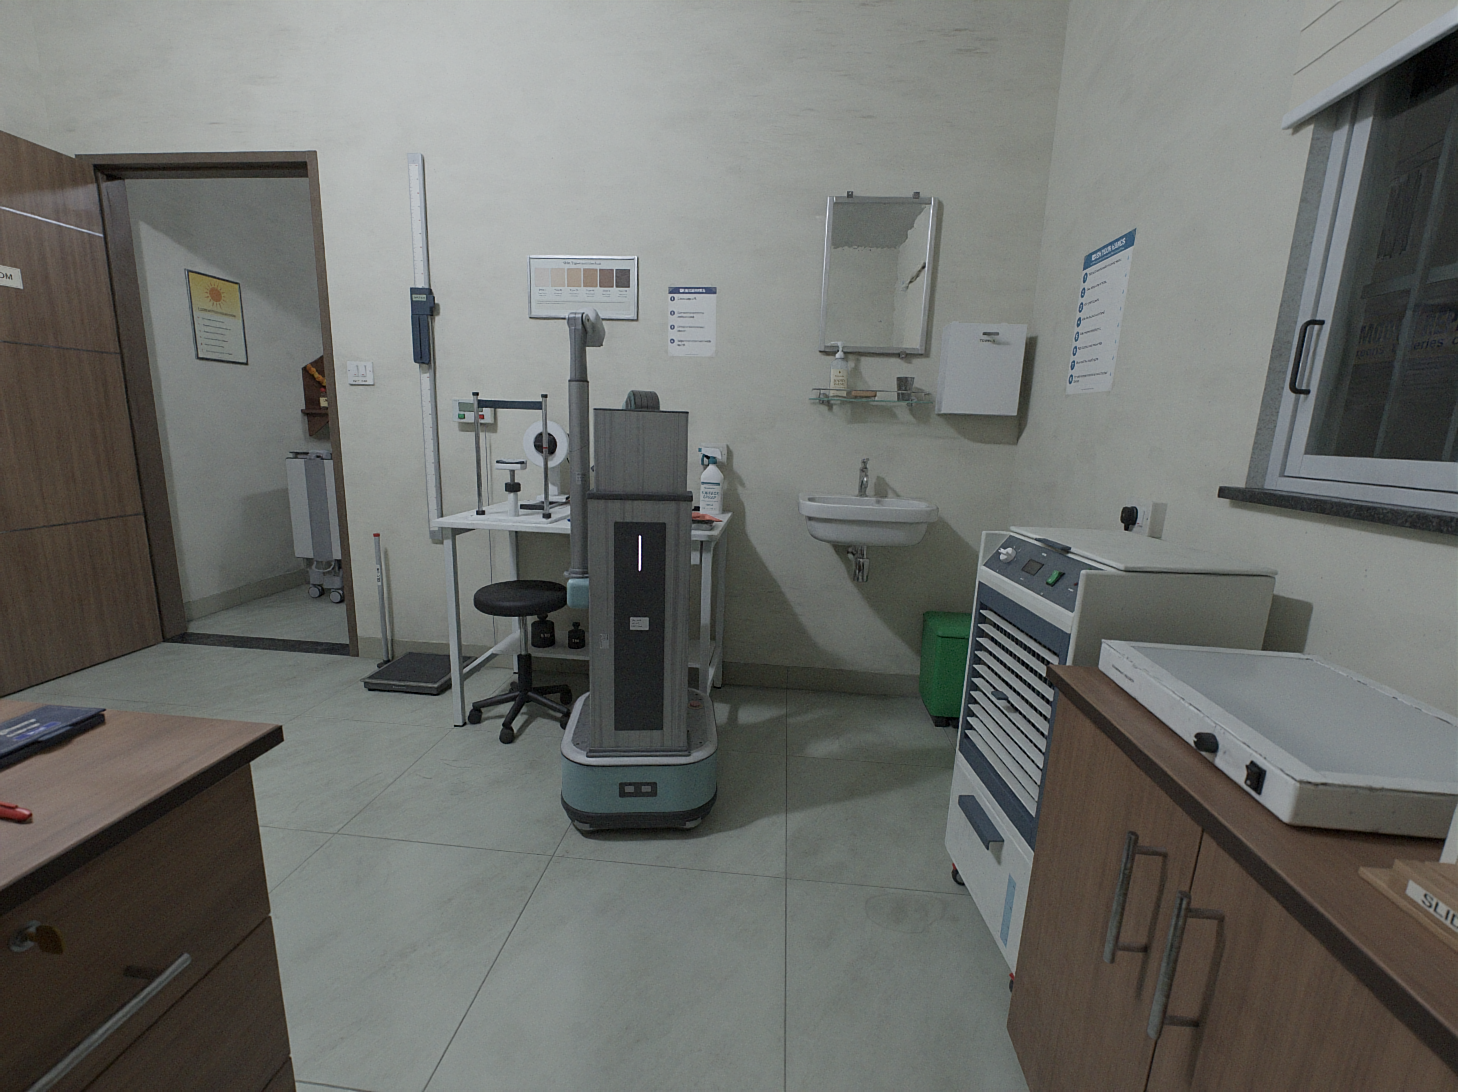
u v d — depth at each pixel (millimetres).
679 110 2284
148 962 579
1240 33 1261
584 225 2393
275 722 2215
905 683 2625
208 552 3343
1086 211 1915
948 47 2166
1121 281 1688
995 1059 1104
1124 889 694
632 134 2315
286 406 3817
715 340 2432
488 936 1331
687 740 1693
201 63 2403
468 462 2621
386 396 2598
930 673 2378
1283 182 1132
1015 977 1070
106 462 2630
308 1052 1070
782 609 2621
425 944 1304
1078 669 953
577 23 2258
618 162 2338
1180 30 1468
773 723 2353
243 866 682
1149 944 705
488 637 2771
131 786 570
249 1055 701
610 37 2257
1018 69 2160
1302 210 1096
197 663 2701
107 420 2624
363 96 2374
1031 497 2235
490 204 2410
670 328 2439
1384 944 437
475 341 2519
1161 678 786
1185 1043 635
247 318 3504
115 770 594
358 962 1253
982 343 2236
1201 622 1030
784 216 2323
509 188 2392
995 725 1352
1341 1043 463
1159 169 1532
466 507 2661
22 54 2402
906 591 2558
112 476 2657
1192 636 1034
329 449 3874
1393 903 478
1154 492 1490
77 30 2421
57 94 2477
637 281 2411
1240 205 1242
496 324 2498
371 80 2360
